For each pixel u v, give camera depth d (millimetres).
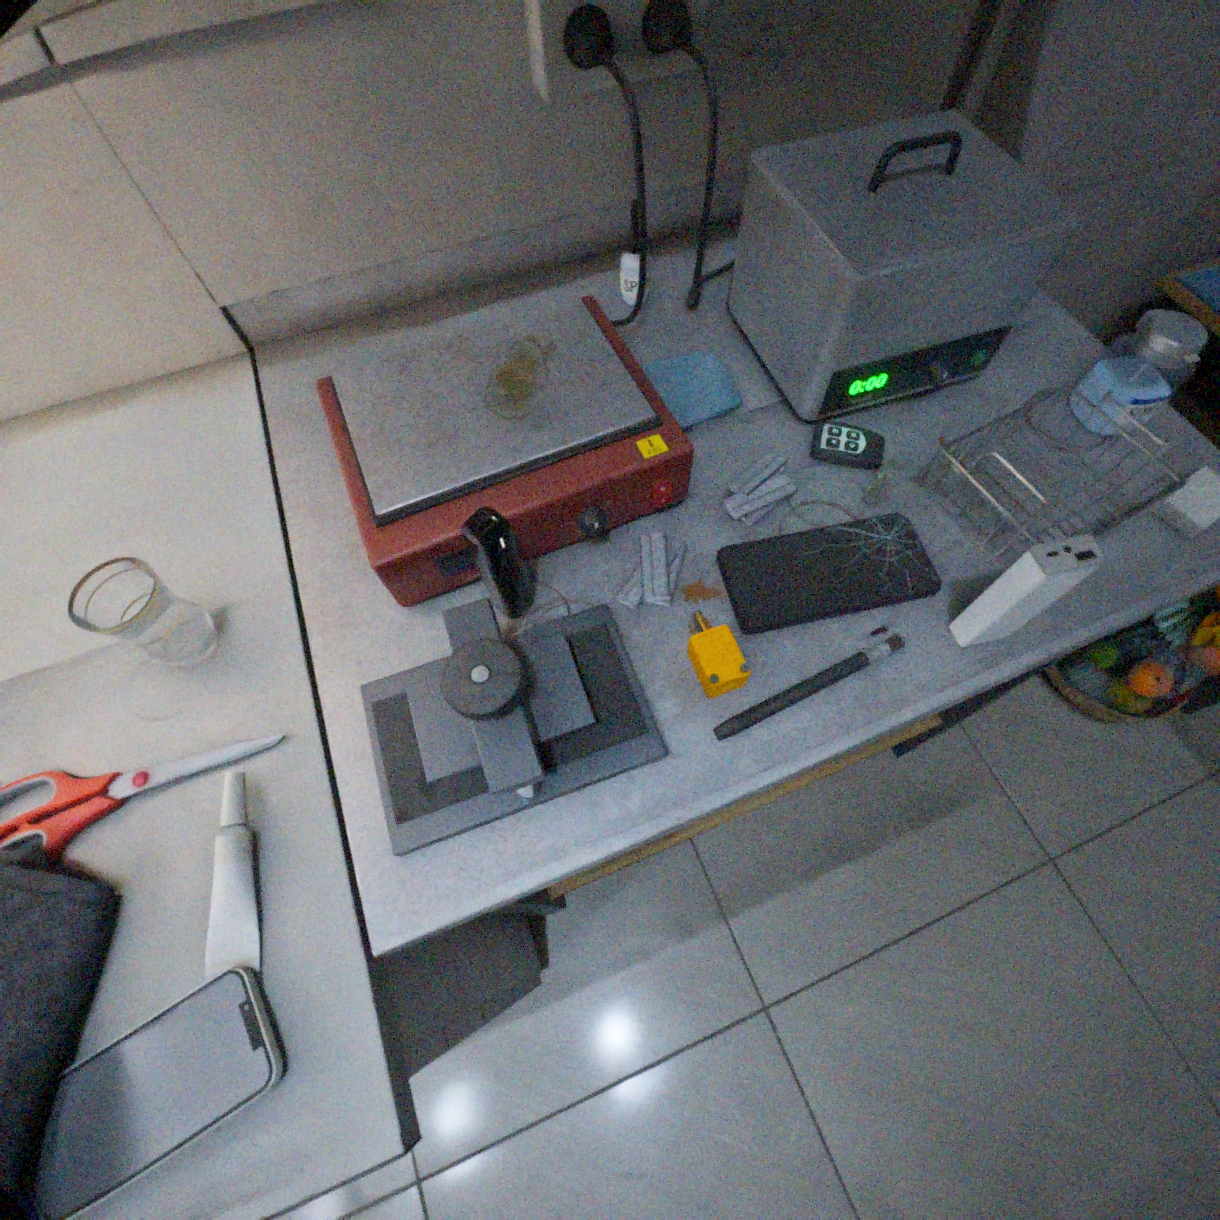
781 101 605
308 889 386
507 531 380
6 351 523
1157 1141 924
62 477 538
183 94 434
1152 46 733
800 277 476
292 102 462
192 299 548
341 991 360
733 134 615
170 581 489
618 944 1057
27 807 409
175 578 490
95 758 424
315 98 466
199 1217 313
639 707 426
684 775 417
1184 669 1070
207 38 415
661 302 635
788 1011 1010
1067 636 461
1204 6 703
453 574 457
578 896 1092
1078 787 1169
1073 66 718
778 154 485
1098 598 475
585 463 450
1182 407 1288
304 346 611
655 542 485
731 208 688
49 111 411
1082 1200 894
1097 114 792
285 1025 353
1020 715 1234
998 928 1062
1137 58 740
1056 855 1115
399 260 595
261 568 494
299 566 494
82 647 463
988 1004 1011
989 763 1192
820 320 469
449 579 461
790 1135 936
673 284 648
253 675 452
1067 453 541
